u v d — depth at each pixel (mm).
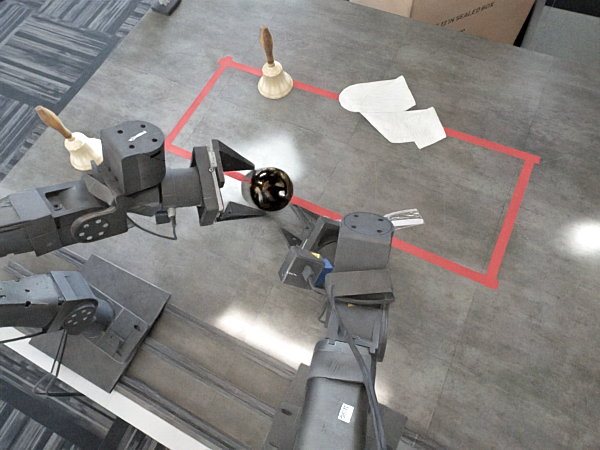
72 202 458
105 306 674
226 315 713
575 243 717
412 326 681
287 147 846
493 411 622
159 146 465
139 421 657
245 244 765
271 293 723
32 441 1477
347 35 960
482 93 863
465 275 709
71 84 2177
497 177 781
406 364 658
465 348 661
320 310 704
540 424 610
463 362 653
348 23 976
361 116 863
